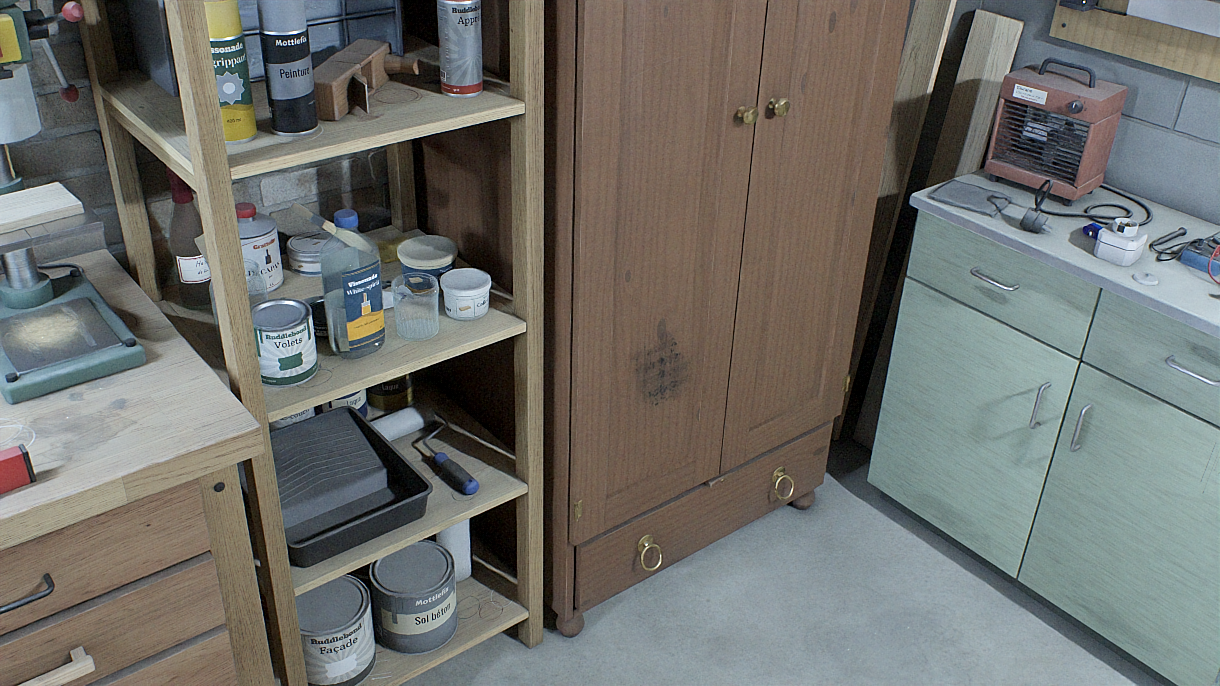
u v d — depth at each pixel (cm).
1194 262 212.7
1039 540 243.3
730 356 229.6
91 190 191.4
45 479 141.6
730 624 247.5
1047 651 243.6
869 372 322.8
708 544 258.6
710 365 226.7
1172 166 235.5
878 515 280.8
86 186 190.6
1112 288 209.4
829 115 216.6
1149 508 219.6
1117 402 218.2
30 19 145.7
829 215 230.3
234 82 154.8
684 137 194.6
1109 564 230.9
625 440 220.1
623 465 223.2
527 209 187.1
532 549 225.8
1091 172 234.3
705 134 197.6
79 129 186.2
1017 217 230.7
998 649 243.6
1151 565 223.1
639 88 183.5
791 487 262.4
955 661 240.3
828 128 218.1
